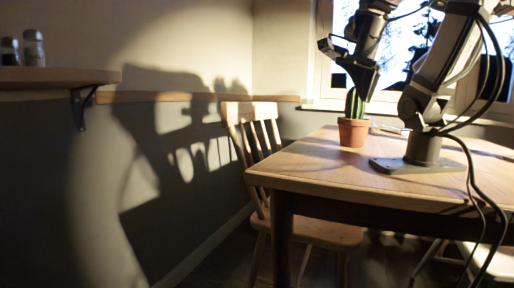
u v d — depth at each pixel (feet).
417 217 0.933
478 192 0.745
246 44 3.780
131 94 1.825
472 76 3.226
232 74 3.522
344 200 0.898
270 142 4.433
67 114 1.302
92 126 1.521
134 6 1.648
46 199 1.192
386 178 0.969
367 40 1.380
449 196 0.767
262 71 4.058
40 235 1.138
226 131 3.604
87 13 1.267
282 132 4.277
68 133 1.329
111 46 1.546
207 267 3.058
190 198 2.903
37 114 1.088
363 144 1.669
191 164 2.863
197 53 2.643
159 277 2.369
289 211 1.156
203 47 2.729
